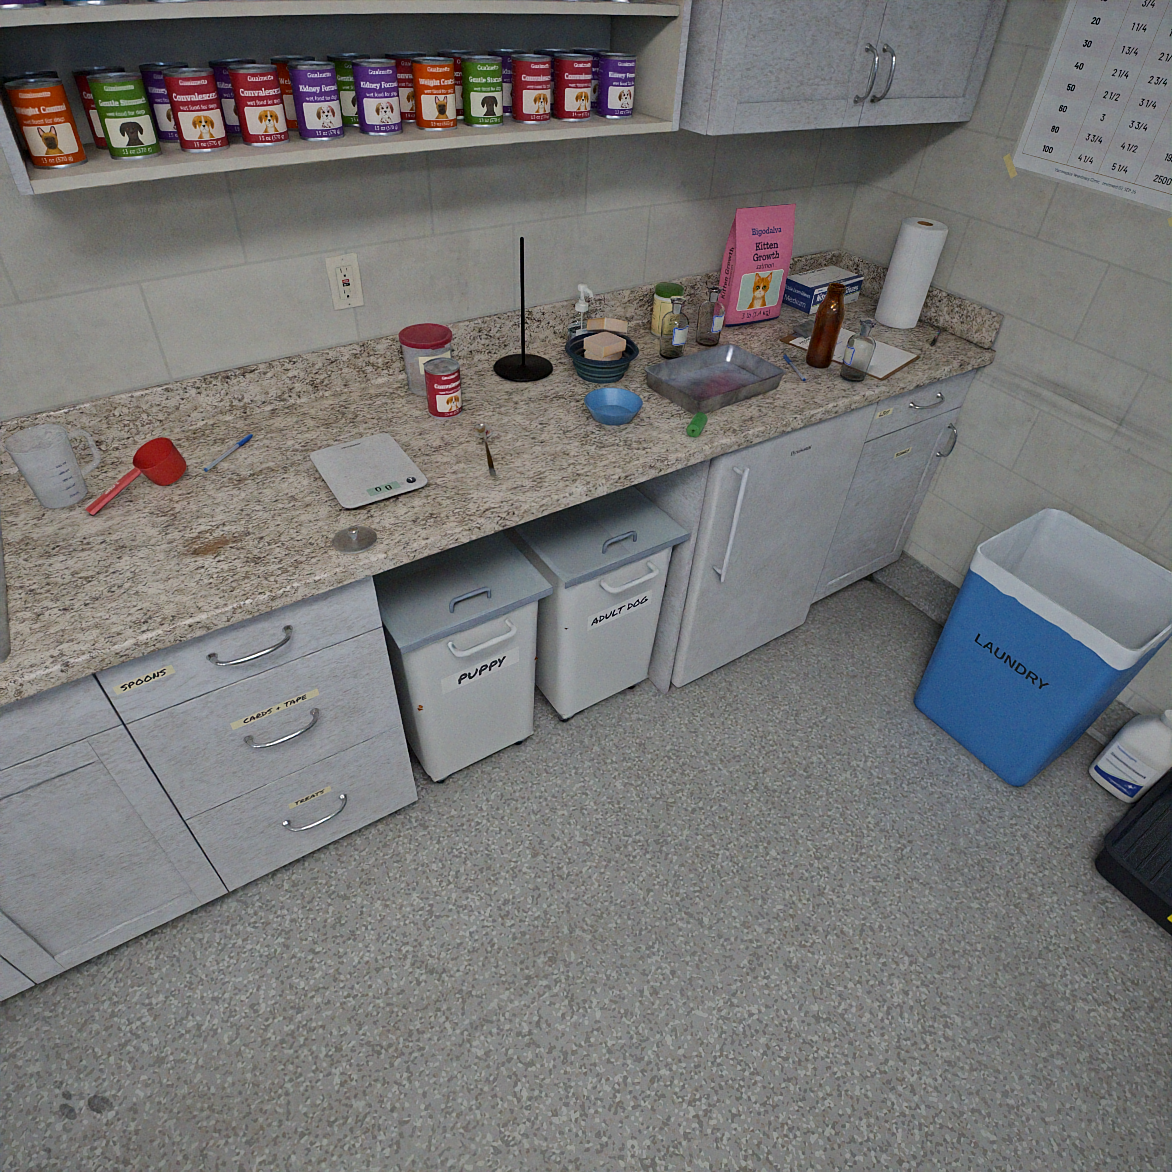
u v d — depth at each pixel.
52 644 1.058
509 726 1.901
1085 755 2.114
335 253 1.514
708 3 1.361
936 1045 1.520
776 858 1.838
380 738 1.575
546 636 1.902
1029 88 1.738
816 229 2.251
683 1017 1.549
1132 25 1.518
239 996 1.535
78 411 1.393
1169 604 1.840
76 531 1.257
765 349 1.957
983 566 1.837
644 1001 1.571
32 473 1.304
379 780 1.659
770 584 2.129
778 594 2.195
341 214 1.475
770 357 1.920
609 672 2.018
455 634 1.564
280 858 1.623
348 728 1.500
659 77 1.474
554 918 1.700
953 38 1.682
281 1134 1.353
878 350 1.982
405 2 1.119
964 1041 1.527
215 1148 1.329
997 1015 1.568
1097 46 1.587
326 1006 1.531
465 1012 1.538
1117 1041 1.530
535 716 2.143
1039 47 1.687
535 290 1.832
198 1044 1.460
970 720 2.060
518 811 1.908
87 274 1.289
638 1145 1.371
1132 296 1.716
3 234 1.186
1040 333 1.930
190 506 1.324
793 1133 1.394
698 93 1.462
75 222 1.234
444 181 1.551
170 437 1.500
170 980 1.550
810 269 2.311
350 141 1.217
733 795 1.971
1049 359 1.934
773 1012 1.563
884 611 2.552
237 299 1.459
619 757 2.049
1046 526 2.046
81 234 1.249
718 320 1.901
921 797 1.988
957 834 1.906
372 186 1.476
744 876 1.798
